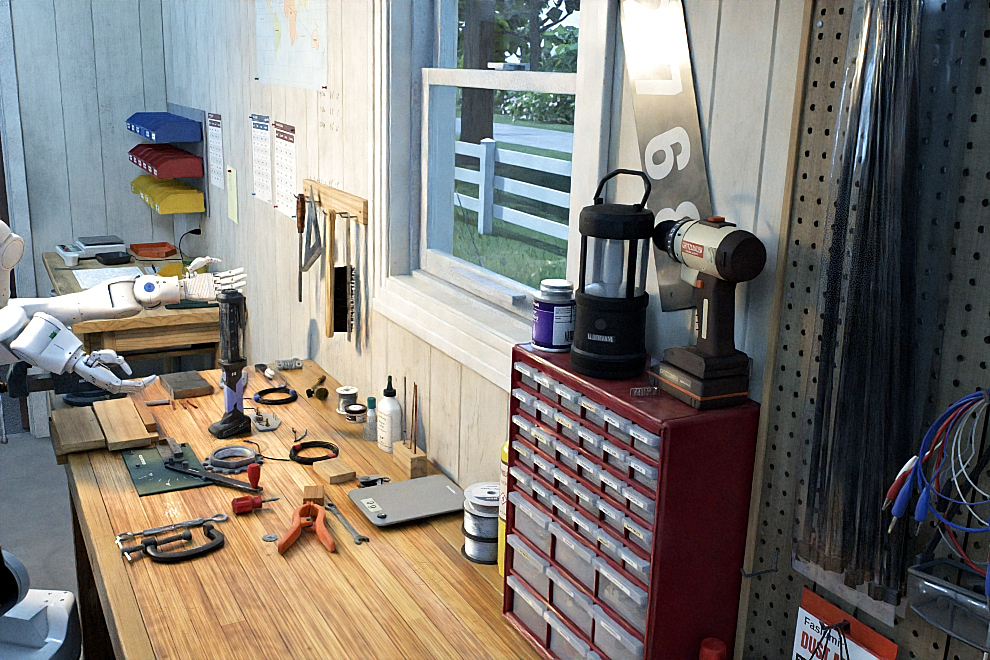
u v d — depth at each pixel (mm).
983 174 913
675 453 1165
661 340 1414
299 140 2841
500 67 1905
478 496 1755
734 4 1217
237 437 2303
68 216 4506
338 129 2538
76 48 4352
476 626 1557
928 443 889
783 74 1156
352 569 1720
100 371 2053
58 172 4440
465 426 2029
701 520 1214
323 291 2779
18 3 4204
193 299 2685
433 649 1492
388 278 2317
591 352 1305
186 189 4156
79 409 2363
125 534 1808
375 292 2379
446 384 2093
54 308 2558
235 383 2287
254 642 1495
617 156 1468
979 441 944
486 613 1595
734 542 1252
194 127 3890
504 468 1654
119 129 4518
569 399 1324
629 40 1405
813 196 1099
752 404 1229
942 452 899
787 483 1179
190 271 2684
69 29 4321
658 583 1206
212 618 1555
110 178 4551
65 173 4455
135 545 1741
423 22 2192
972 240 929
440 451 2156
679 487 1182
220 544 1782
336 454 2201
